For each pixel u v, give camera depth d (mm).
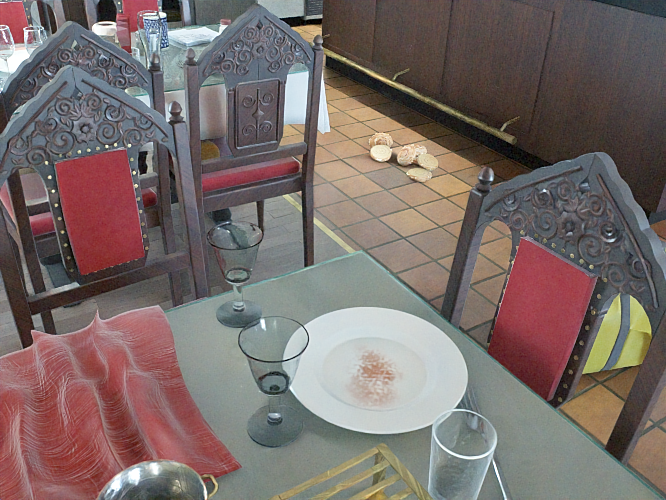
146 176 1909
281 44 1896
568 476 826
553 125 3184
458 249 1259
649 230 957
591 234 1019
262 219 2727
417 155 3414
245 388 937
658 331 952
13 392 858
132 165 1401
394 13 3971
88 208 1361
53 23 5314
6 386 872
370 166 3382
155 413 836
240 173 2177
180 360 982
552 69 3104
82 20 5422
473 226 1217
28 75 1551
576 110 3048
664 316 940
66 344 966
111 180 1370
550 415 915
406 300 1134
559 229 1061
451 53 3657
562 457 852
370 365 970
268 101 1987
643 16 2656
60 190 1316
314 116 2103
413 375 956
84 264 1403
